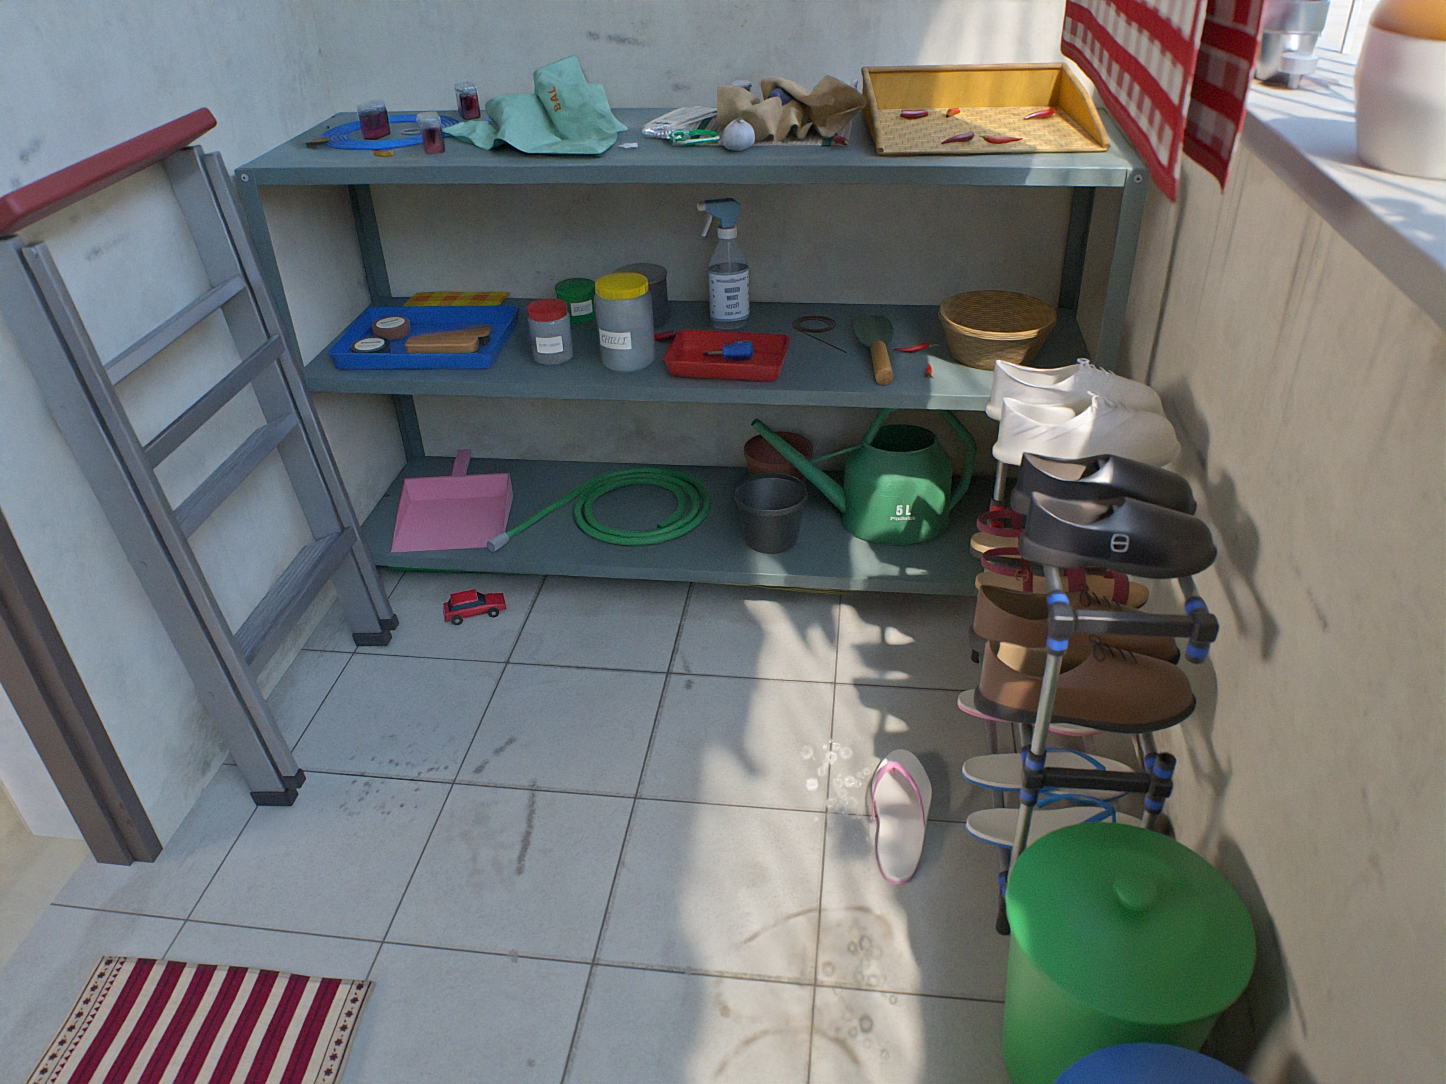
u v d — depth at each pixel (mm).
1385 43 919
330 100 2036
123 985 1425
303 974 1444
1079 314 2084
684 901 1526
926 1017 1364
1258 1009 1165
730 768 1739
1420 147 929
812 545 2087
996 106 1851
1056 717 1350
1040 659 1386
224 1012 1388
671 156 1656
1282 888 1121
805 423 2296
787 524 2025
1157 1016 1046
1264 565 1219
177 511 1549
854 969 1426
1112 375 1486
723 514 2191
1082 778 1284
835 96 1704
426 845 1625
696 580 2044
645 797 1693
